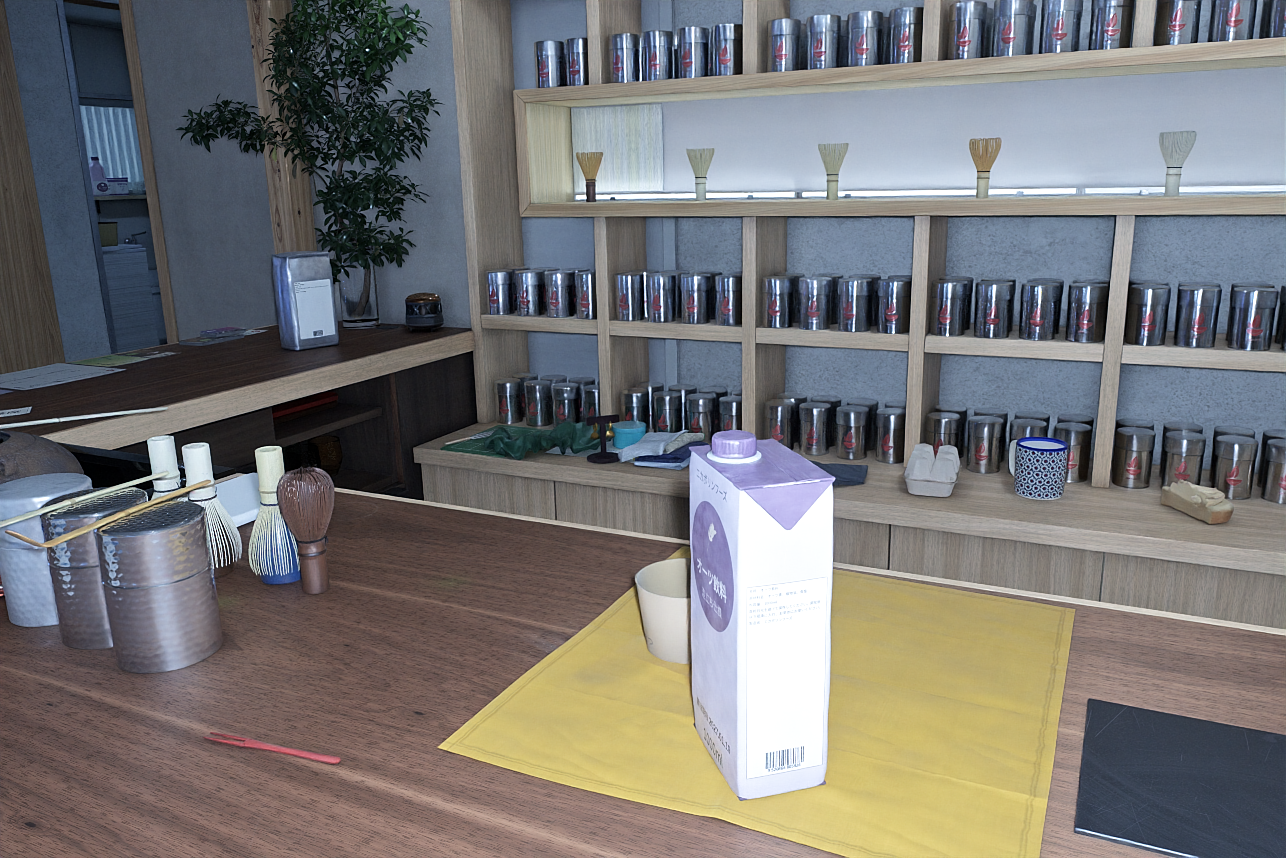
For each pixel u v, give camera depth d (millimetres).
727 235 2294
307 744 647
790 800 576
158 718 683
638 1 2239
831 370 2260
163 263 2885
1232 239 1860
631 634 790
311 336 2191
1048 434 2085
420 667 746
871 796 578
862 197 2070
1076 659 736
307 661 760
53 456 1171
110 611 742
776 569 543
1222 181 1796
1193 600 1620
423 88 2363
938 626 791
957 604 831
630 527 2067
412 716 678
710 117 2187
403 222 2480
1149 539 1613
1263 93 1739
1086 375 2026
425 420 2320
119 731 667
